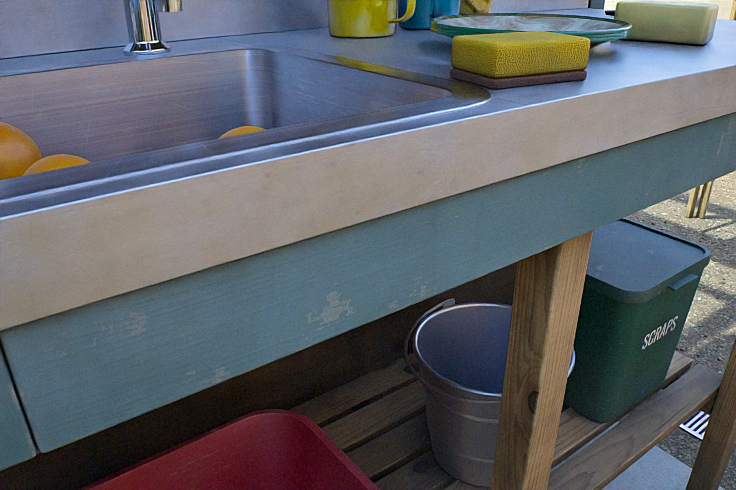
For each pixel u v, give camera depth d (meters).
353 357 1.098
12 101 0.501
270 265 0.298
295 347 0.328
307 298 0.320
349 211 0.310
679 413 0.988
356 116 0.337
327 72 0.522
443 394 0.757
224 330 0.296
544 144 0.387
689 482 1.139
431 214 0.354
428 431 0.963
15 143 0.461
